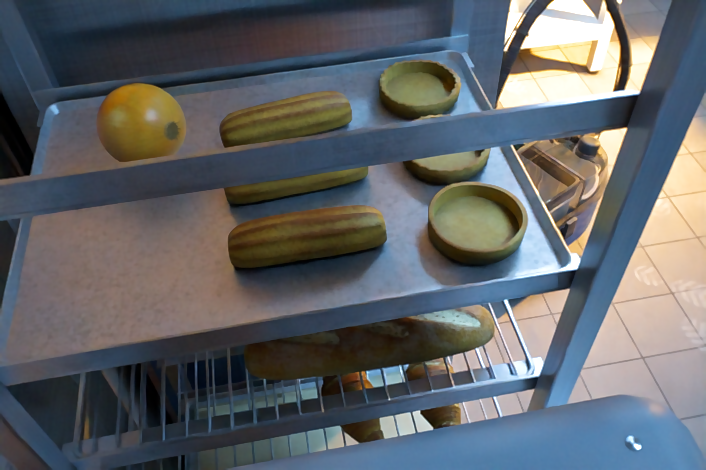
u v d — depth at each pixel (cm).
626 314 201.2
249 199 59.1
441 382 65.6
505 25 81.6
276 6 74.0
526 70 289.5
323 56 72.6
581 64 291.1
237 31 75.4
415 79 71.2
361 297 52.4
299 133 65.0
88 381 99.5
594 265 47.4
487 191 58.1
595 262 47.2
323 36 77.8
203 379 128.0
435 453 33.4
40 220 59.5
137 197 37.5
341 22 76.9
